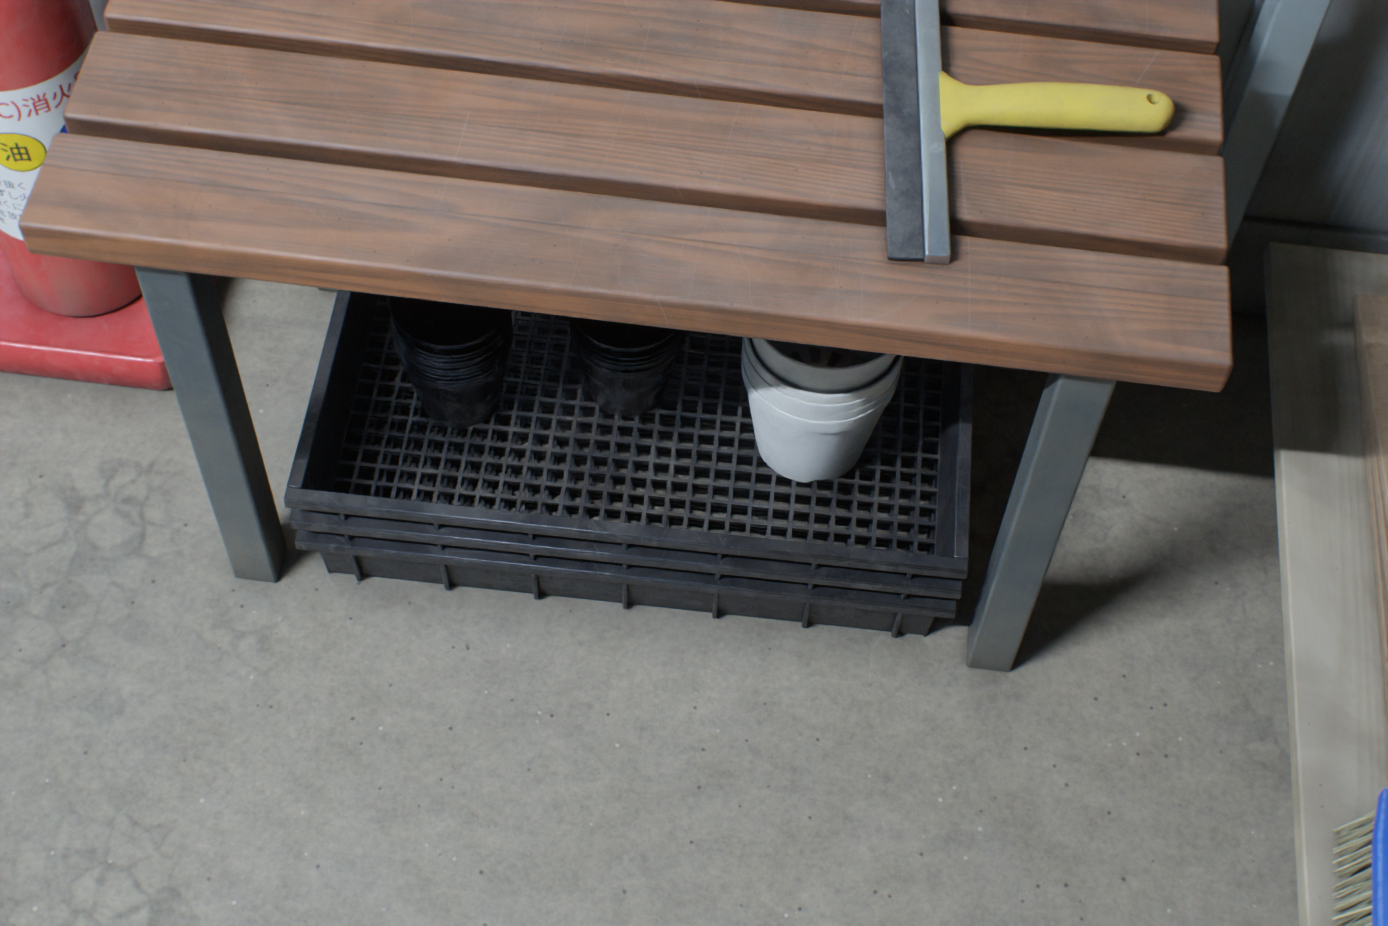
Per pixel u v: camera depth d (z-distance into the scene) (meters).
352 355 1.547
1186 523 1.594
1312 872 1.231
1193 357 1.150
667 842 1.425
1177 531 1.590
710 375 1.618
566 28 1.281
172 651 1.496
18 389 1.626
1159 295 1.174
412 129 1.227
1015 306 1.166
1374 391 1.409
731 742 1.471
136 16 1.273
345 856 1.410
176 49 1.257
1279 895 1.420
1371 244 1.622
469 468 1.559
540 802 1.439
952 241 1.192
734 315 1.163
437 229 1.182
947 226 1.185
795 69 1.268
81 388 1.629
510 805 1.437
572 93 1.249
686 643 1.516
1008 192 1.215
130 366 1.600
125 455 1.594
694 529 1.574
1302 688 1.303
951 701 1.497
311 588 1.531
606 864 1.414
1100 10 1.308
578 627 1.521
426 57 1.270
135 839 1.412
